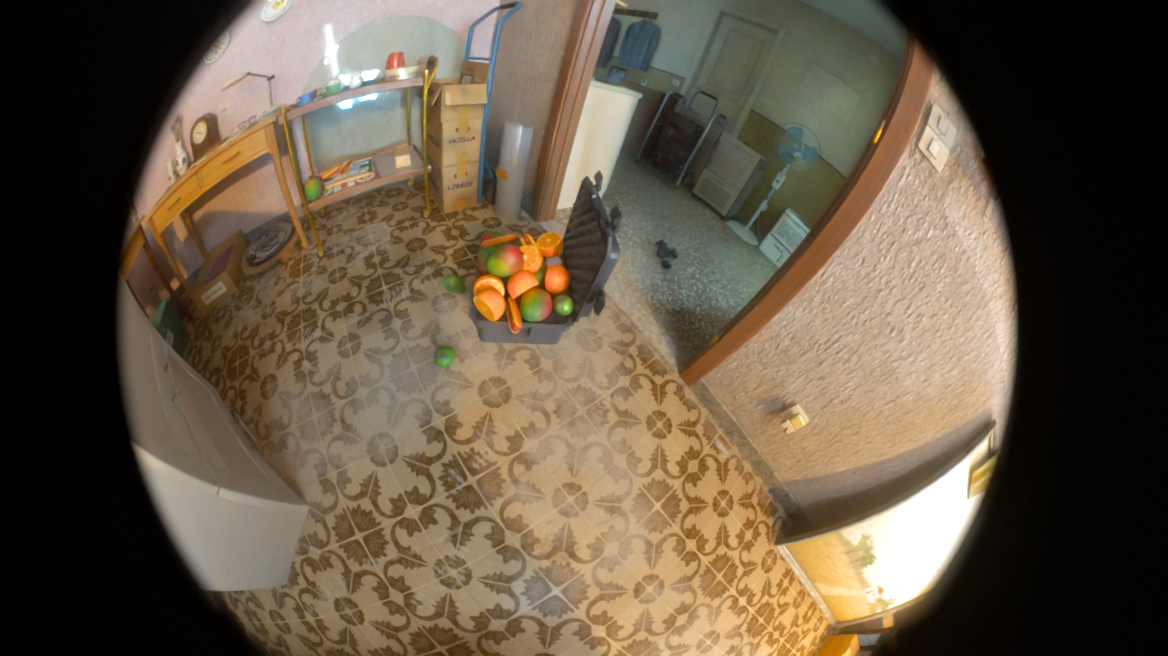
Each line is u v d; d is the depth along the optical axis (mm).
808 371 588
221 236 634
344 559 390
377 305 893
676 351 1092
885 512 278
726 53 1455
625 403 905
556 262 1023
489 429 754
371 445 622
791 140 1368
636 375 981
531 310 802
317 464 522
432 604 402
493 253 792
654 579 558
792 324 599
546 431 791
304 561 317
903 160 179
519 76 999
